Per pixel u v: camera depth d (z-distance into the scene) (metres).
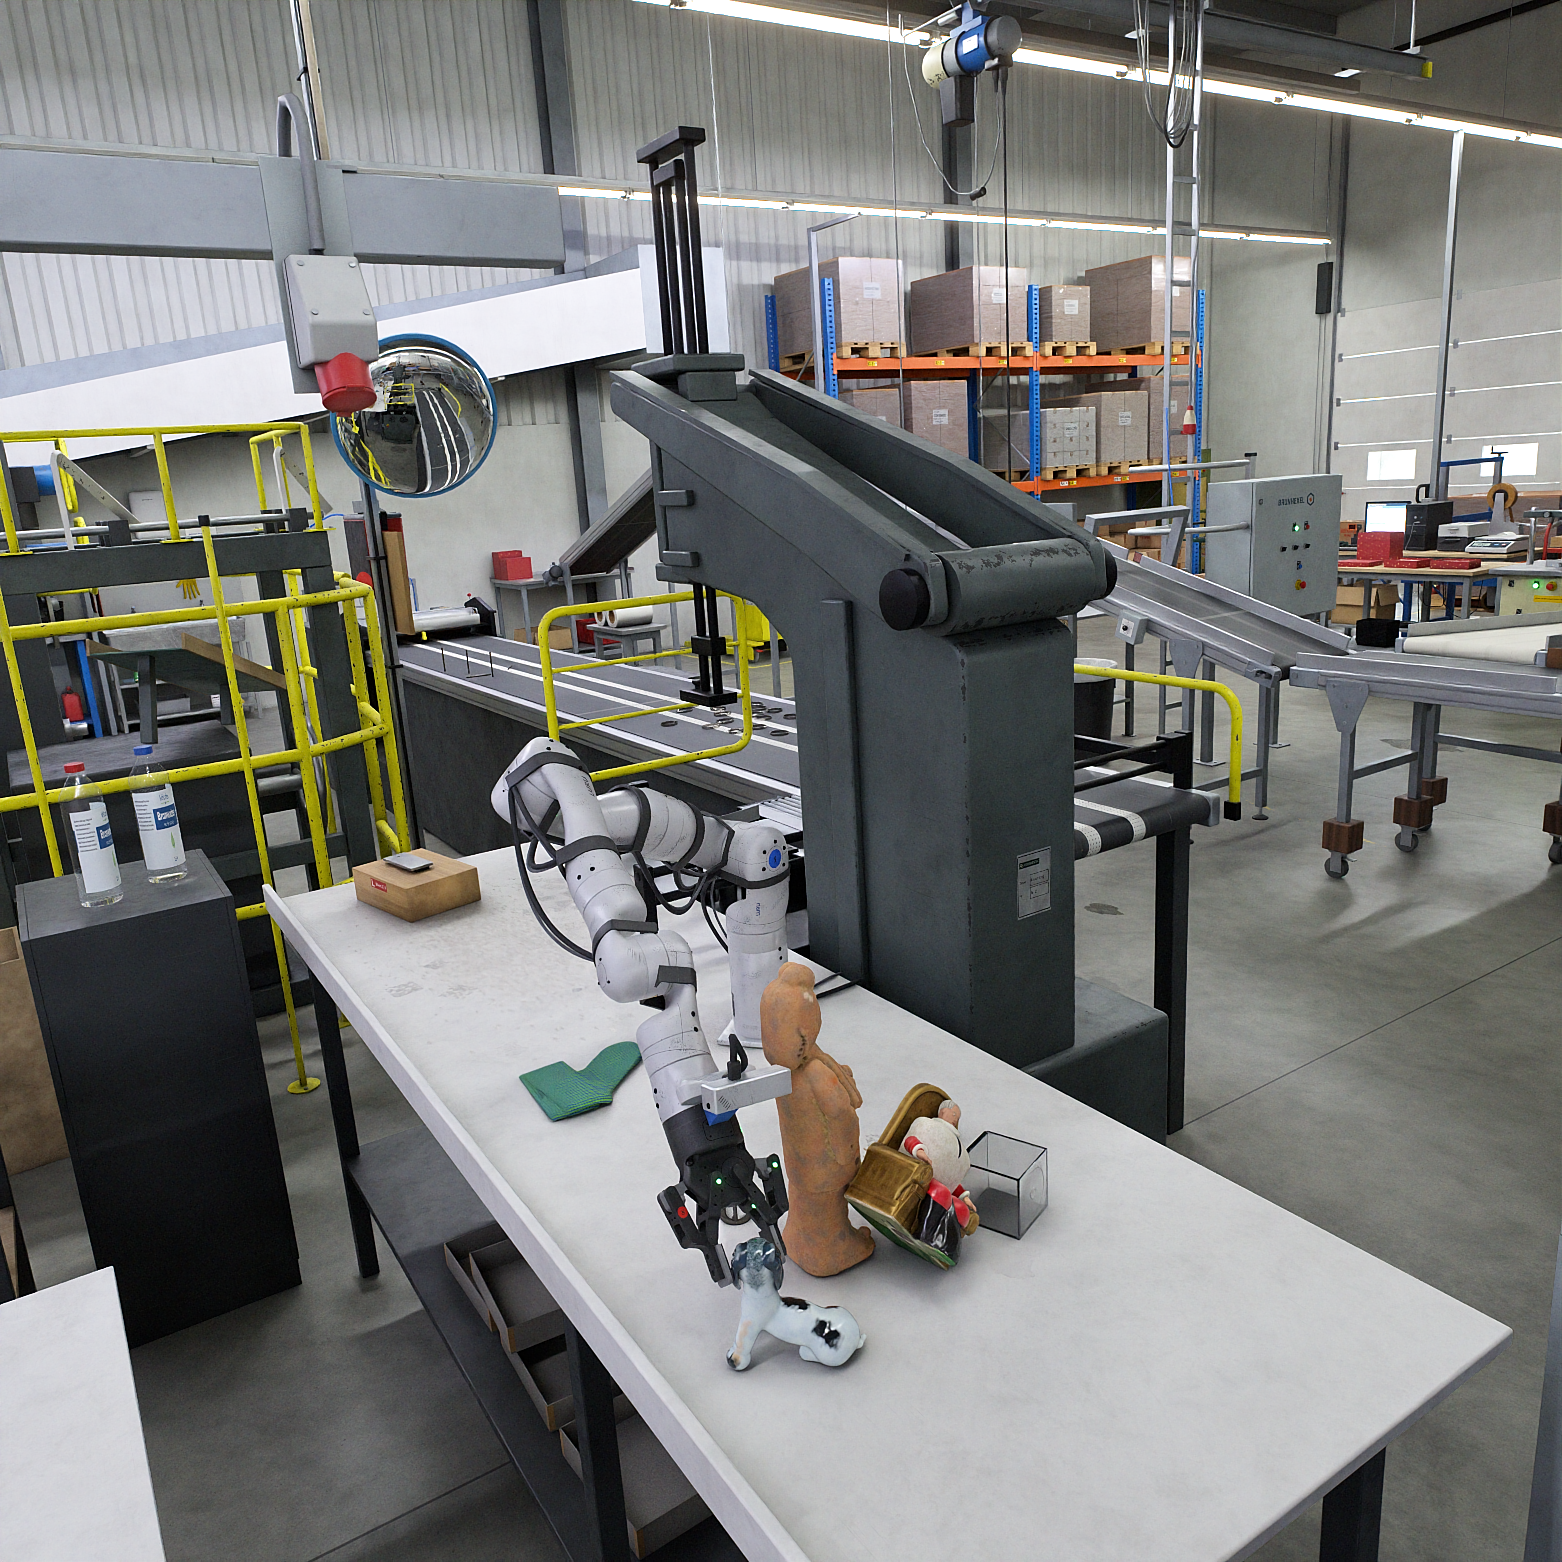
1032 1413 1.109
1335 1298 1.230
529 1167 1.566
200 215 1.461
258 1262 2.794
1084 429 13.956
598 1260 1.369
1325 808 5.984
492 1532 2.146
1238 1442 1.061
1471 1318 1.190
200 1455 2.365
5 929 3.604
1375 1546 1.204
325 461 10.951
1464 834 5.467
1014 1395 1.131
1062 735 1.934
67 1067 2.505
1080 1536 0.980
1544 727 7.275
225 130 10.079
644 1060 1.269
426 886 2.506
